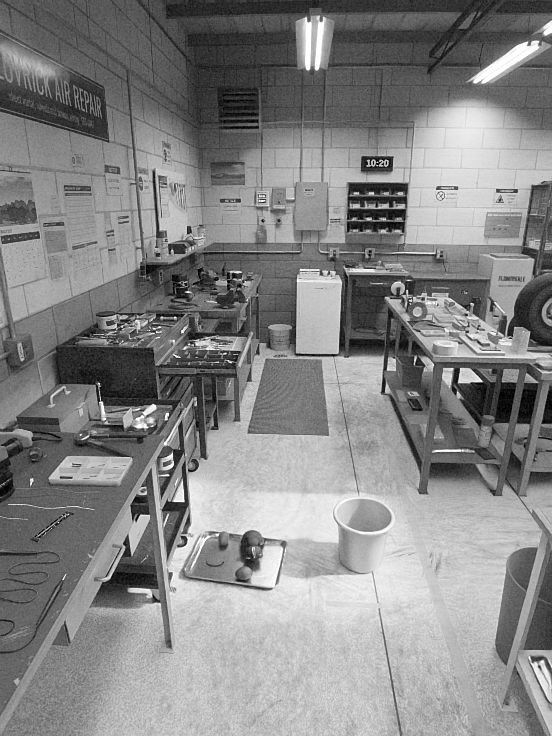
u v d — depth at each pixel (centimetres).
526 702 160.3
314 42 349.2
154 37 347.1
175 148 414.1
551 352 280.6
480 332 293.0
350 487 286.9
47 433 156.0
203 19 409.9
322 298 501.8
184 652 180.5
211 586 212.5
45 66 201.8
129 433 149.0
